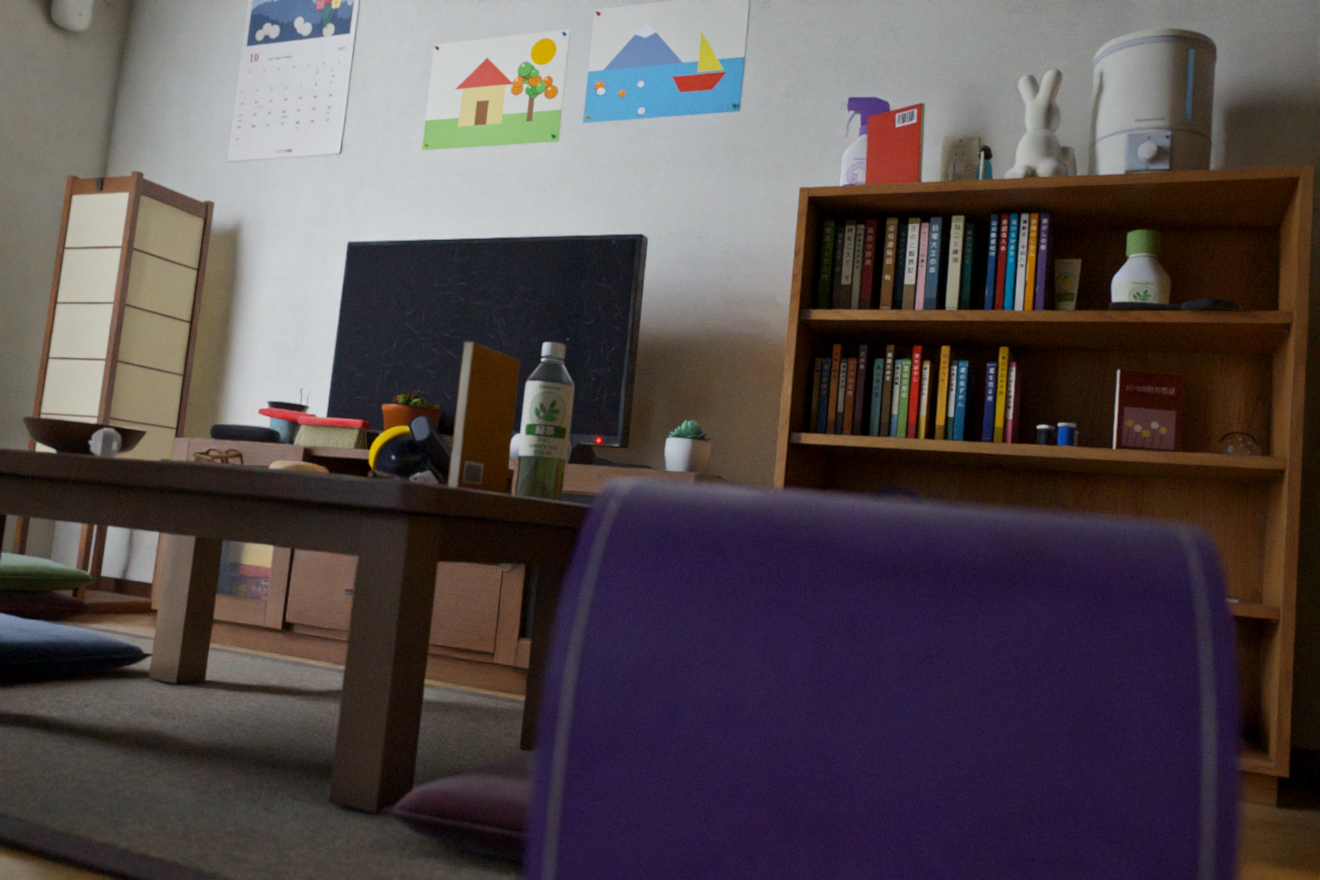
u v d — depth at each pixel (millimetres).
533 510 1248
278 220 2818
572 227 2466
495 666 1976
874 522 438
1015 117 2102
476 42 2633
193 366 2875
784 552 425
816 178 2248
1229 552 1845
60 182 2971
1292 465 1594
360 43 2780
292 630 2155
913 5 2210
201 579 1712
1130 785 369
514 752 1427
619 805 406
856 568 419
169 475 1181
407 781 1113
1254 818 1491
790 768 394
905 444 1833
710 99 2365
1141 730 373
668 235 2368
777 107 2302
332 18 2822
